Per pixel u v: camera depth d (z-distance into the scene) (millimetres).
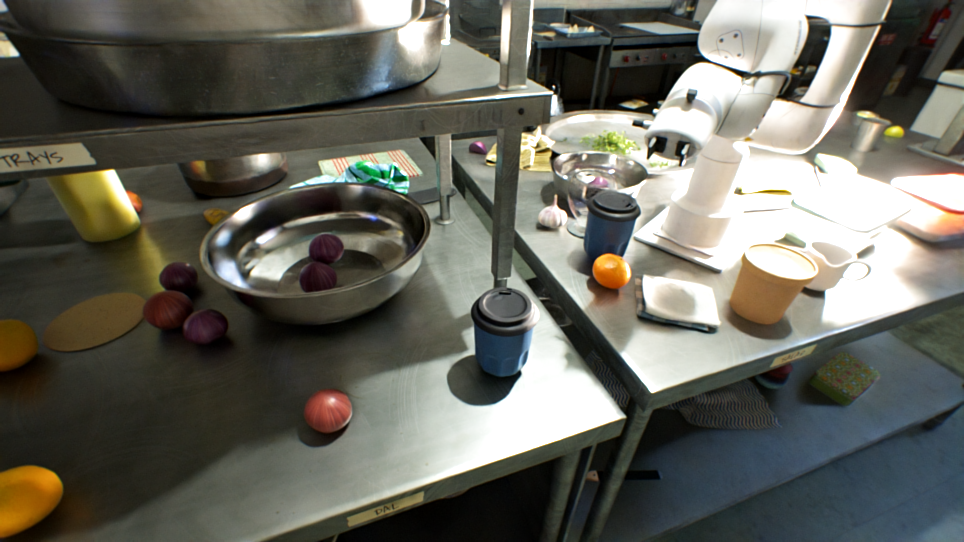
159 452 568
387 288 727
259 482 539
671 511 1150
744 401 1433
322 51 449
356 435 592
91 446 573
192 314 696
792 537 1312
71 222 1019
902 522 1353
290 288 838
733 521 1346
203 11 345
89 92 442
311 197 945
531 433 599
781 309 702
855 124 1564
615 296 775
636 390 641
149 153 446
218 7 346
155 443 578
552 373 684
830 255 804
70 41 399
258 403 630
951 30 5467
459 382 667
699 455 1279
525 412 626
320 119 483
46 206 1076
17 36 420
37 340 720
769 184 1106
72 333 732
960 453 1544
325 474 548
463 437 593
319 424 566
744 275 712
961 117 1256
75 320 757
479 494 1176
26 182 1143
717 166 803
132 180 1200
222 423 603
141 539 485
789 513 1368
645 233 929
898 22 4067
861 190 941
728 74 588
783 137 714
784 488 1432
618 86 4330
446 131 541
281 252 911
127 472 546
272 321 767
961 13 5357
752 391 1466
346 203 967
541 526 881
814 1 622
